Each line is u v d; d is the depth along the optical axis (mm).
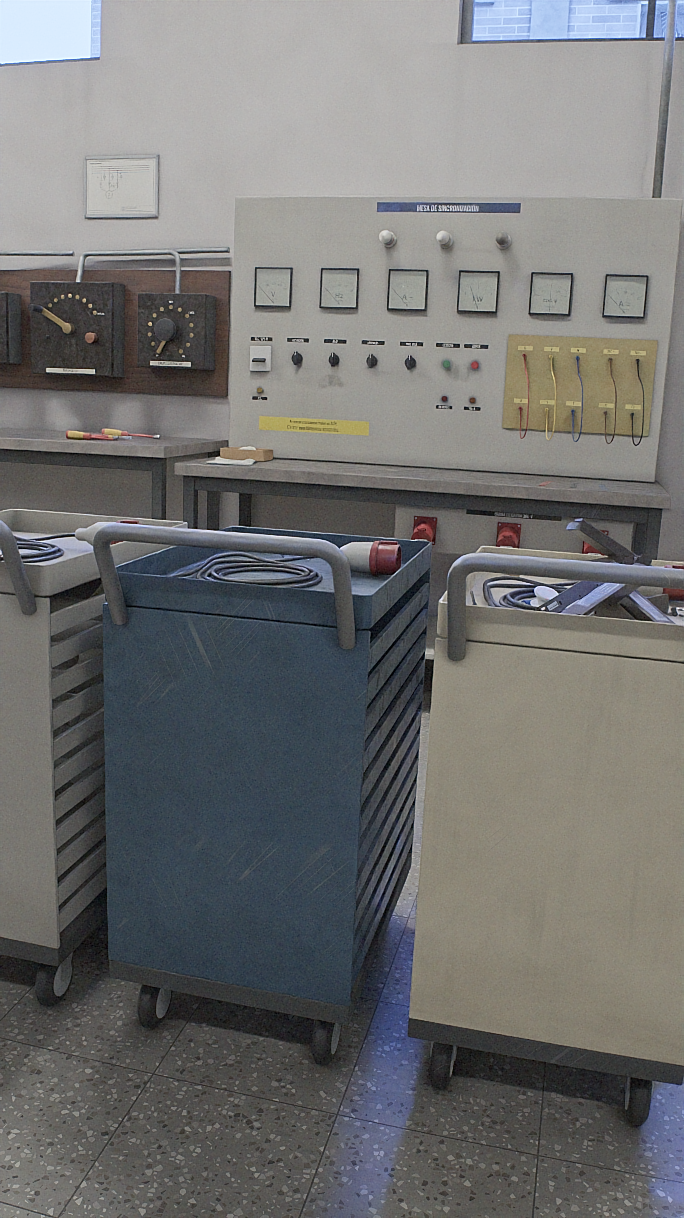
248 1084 1496
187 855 1468
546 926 1351
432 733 1334
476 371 3404
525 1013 1386
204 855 1461
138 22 3633
